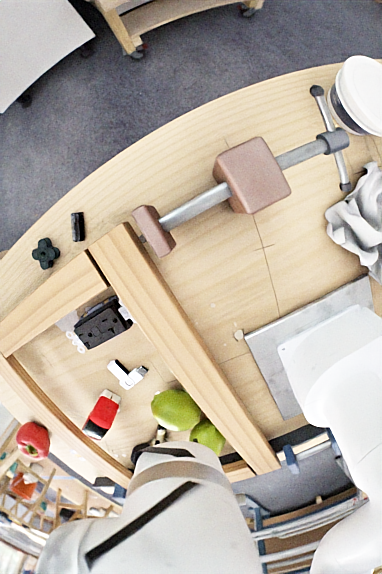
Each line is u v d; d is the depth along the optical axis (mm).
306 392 234
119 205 255
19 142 850
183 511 84
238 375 326
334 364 215
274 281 276
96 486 437
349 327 243
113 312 267
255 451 308
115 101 792
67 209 258
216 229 259
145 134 849
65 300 236
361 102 137
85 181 246
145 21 485
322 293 277
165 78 747
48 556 52
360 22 428
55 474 1920
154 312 234
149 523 78
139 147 231
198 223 258
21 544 2046
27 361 347
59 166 902
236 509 97
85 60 697
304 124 208
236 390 336
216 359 318
